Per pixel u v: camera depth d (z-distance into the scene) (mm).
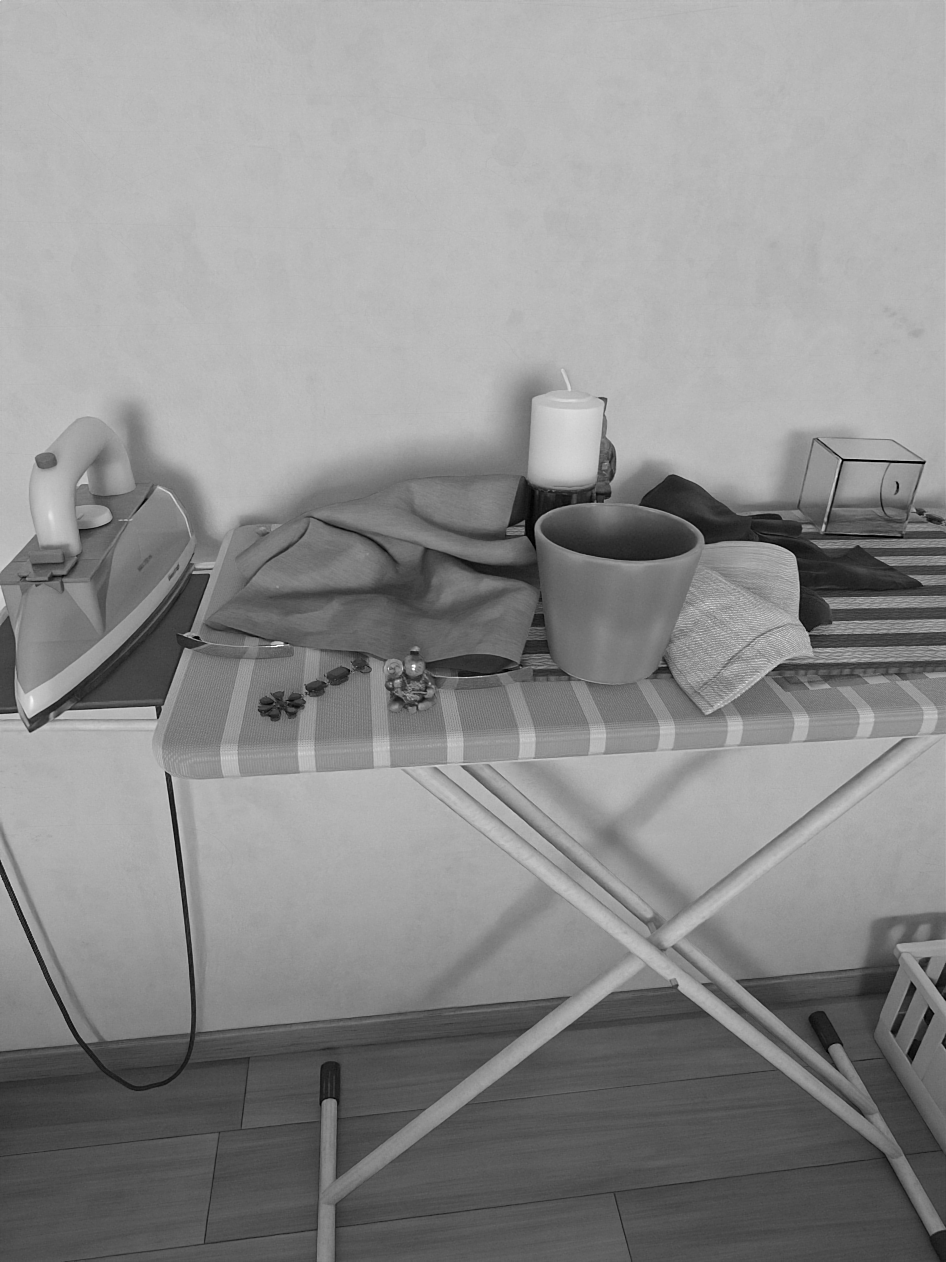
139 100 671
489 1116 1174
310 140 699
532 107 708
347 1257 1016
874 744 1113
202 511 842
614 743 513
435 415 825
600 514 575
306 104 687
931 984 1150
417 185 725
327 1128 1130
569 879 772
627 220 760
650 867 1173
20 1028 1170
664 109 721
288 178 711
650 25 690
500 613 574
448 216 740
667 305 802
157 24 649
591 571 493
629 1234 1044
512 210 744
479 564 682
